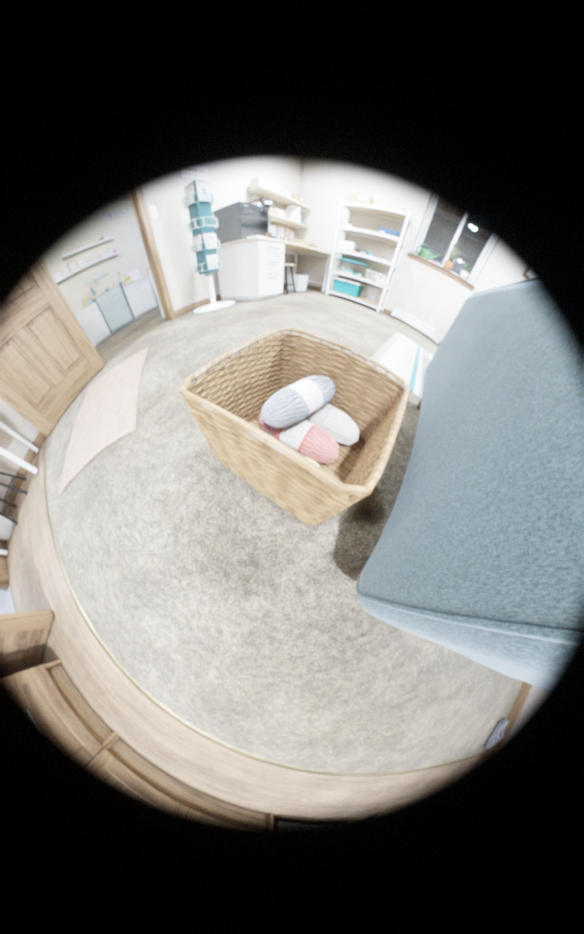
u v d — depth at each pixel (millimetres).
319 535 427
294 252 967
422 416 322
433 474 178
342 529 433
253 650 328
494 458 68
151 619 331
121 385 624
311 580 393
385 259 575
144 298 1275
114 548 385
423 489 191
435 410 246
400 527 204
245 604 370
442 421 199
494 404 71
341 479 469
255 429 217
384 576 173
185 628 335
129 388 602
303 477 231
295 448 446
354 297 1307
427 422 271
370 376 341
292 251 939
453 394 173
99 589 331
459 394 152
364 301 1271
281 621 359
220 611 361
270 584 389
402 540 179
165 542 407
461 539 84
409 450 521
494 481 64
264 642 338
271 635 345
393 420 260
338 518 442
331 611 367
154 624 326
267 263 723
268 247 546
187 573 386
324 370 410
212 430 309
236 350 291
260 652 327
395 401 337
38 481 436
